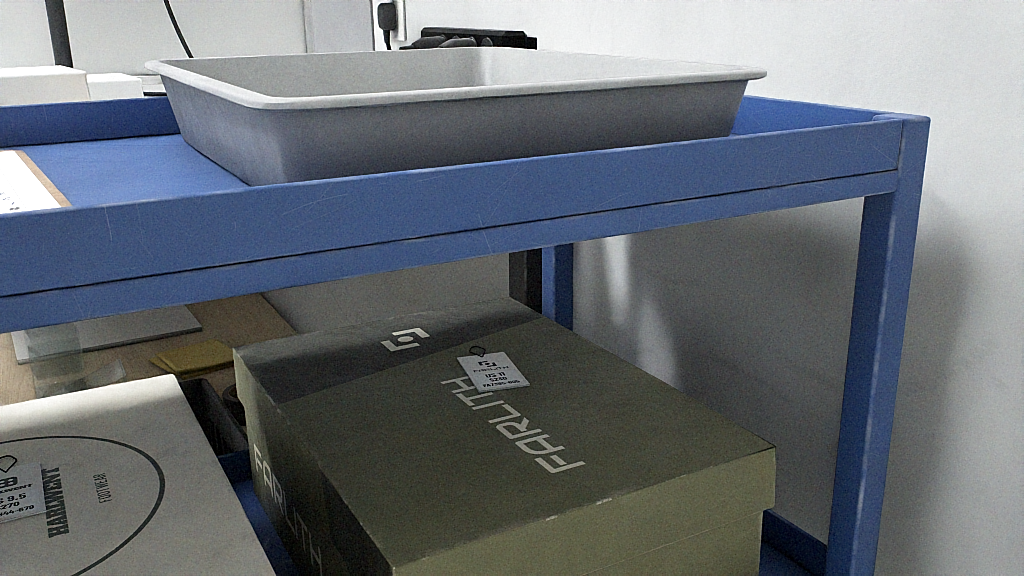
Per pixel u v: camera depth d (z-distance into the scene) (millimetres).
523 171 420
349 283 1808
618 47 910
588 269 1025
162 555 502
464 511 524
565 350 762
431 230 405
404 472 569
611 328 1002
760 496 602
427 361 744
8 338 2076
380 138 426
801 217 733
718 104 518
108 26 1495
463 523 512
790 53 715
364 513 524
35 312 335
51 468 598
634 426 627
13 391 1790
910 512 684
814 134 504
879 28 640
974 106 587
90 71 1499
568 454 588
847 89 673
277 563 717
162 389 718
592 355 751
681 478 561
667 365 923
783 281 761
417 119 431
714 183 478
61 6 1319
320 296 2007
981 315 606
